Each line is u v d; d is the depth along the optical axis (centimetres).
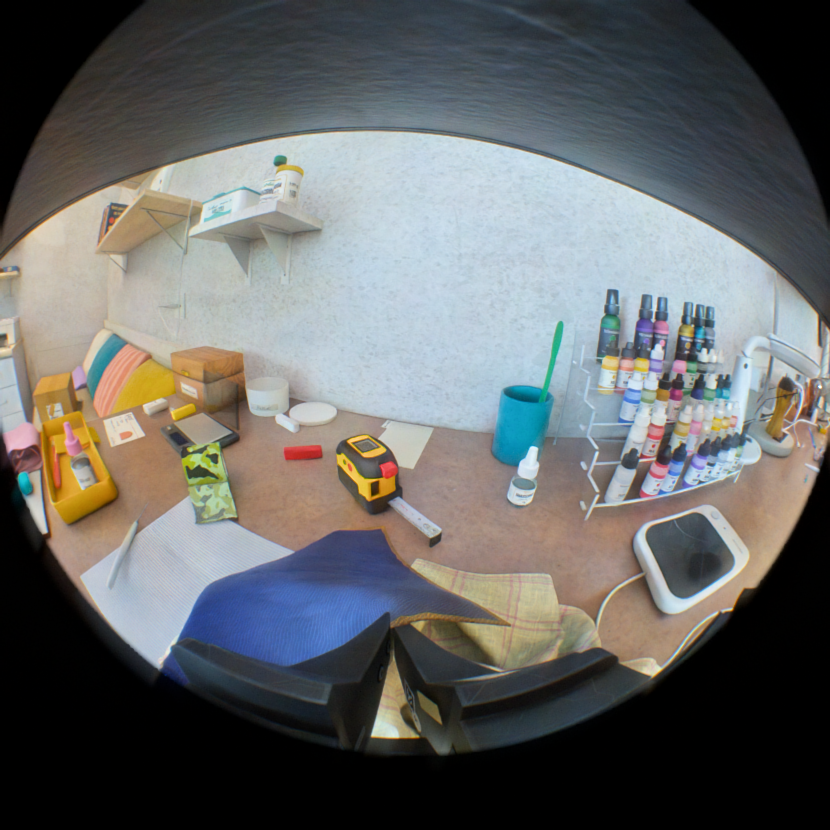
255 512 19.8
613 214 34.8
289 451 30.8
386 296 46.4
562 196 37.0
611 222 35.2
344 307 48.7
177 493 17.5
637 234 34.0
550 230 38.4
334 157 46.2
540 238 39.0
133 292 80.5
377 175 44.4
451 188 41.6
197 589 7.7
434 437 41.4
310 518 21.1
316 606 7.1
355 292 47.8
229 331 58.0
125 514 9.9
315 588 8.4
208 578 9.4
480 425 44.7
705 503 13.3
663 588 6.1
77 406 44.0
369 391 49.2
